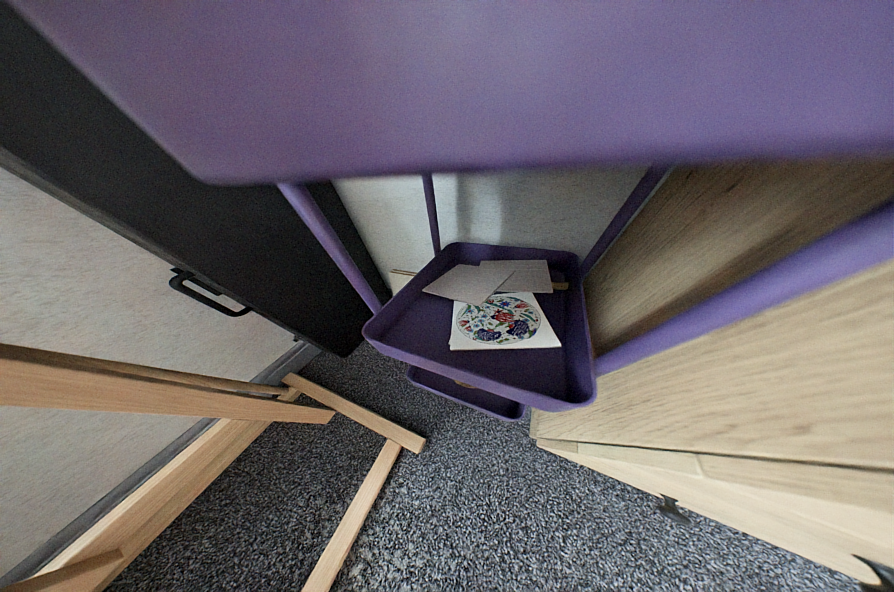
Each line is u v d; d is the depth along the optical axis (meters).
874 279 0.094
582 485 0.425
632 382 0.222
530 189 0.373
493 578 0.346
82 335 0.327
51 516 0.352
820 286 0.085
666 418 0.171
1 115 0.183
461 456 0.485
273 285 0.436
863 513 0.083
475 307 0.364
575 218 0.386
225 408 0.300
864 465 0.084
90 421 0.359
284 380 0.648
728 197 0.181
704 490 0.165
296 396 0.624
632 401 0.213
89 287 0.320
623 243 0.347
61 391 0.177
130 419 0.401
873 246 0.070
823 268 0.080
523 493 0.423
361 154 0.056
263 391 0.515
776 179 0.148
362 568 0.365
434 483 0.448
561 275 0.452
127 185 0.249
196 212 0.306
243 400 0.320
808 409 0.101
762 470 0.110
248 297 0.401
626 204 0.270
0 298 0.266
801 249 0.085
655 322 0.218
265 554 0.387
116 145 0.235
